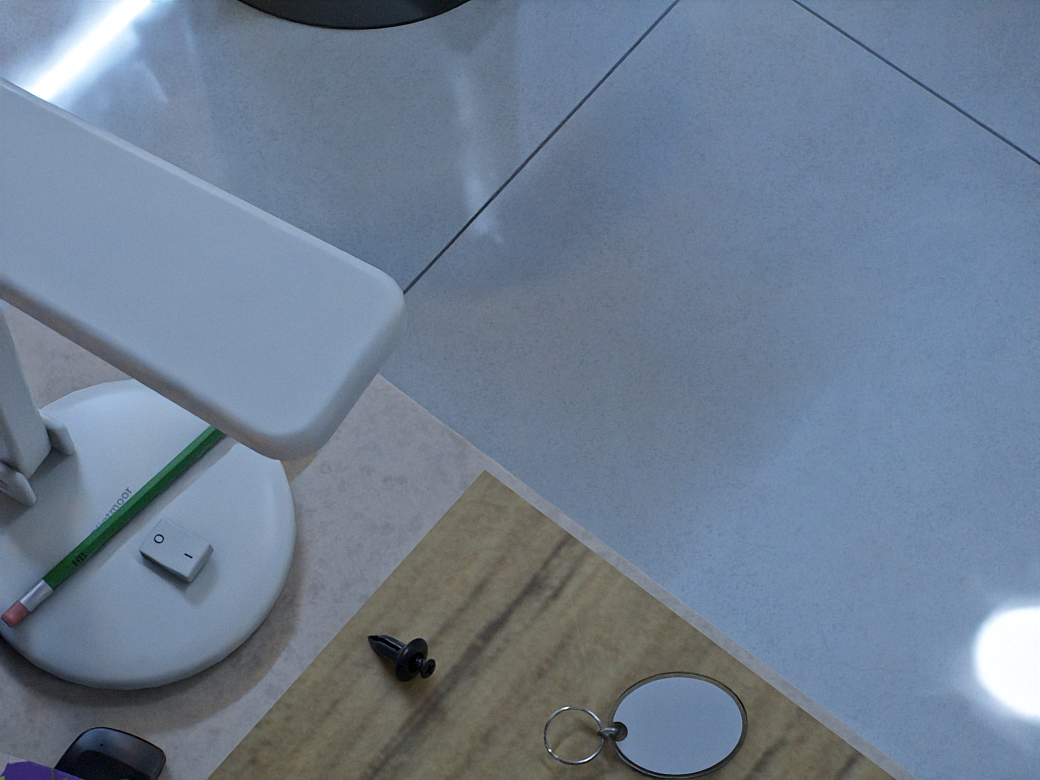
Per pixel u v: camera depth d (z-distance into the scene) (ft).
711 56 6.863
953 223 6.658
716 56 6.863
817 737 3.596
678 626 3.662
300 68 6.869
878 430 6.436
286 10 6.912
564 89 6.831
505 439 6.443
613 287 6.602
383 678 3.639
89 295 2.602
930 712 6.150
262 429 2.529
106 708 3.637
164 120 6.814
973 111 6.785
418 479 3.765
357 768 3.589
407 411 3.807
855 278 6.601
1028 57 6.846
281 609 3.690
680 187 6.711
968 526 6.333
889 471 6.393
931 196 6.689
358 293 2.583
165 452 3.719
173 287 2.600
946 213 6.669
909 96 6.806
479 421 6.463
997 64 6.839
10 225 2.643
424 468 3.771
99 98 6.843
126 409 3.747
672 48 6.875
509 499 3.742
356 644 3.660
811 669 6.197
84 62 6.887
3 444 3.542
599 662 3.644
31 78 6.871
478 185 6.723
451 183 6.727
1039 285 6.585
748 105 6.803
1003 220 6.659
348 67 6.868
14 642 3.628
